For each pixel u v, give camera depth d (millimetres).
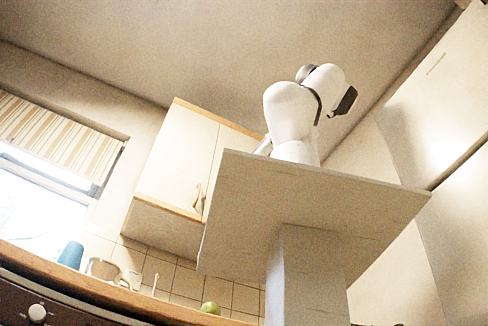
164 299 1338
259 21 1796
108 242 1382
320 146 2401
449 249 564
